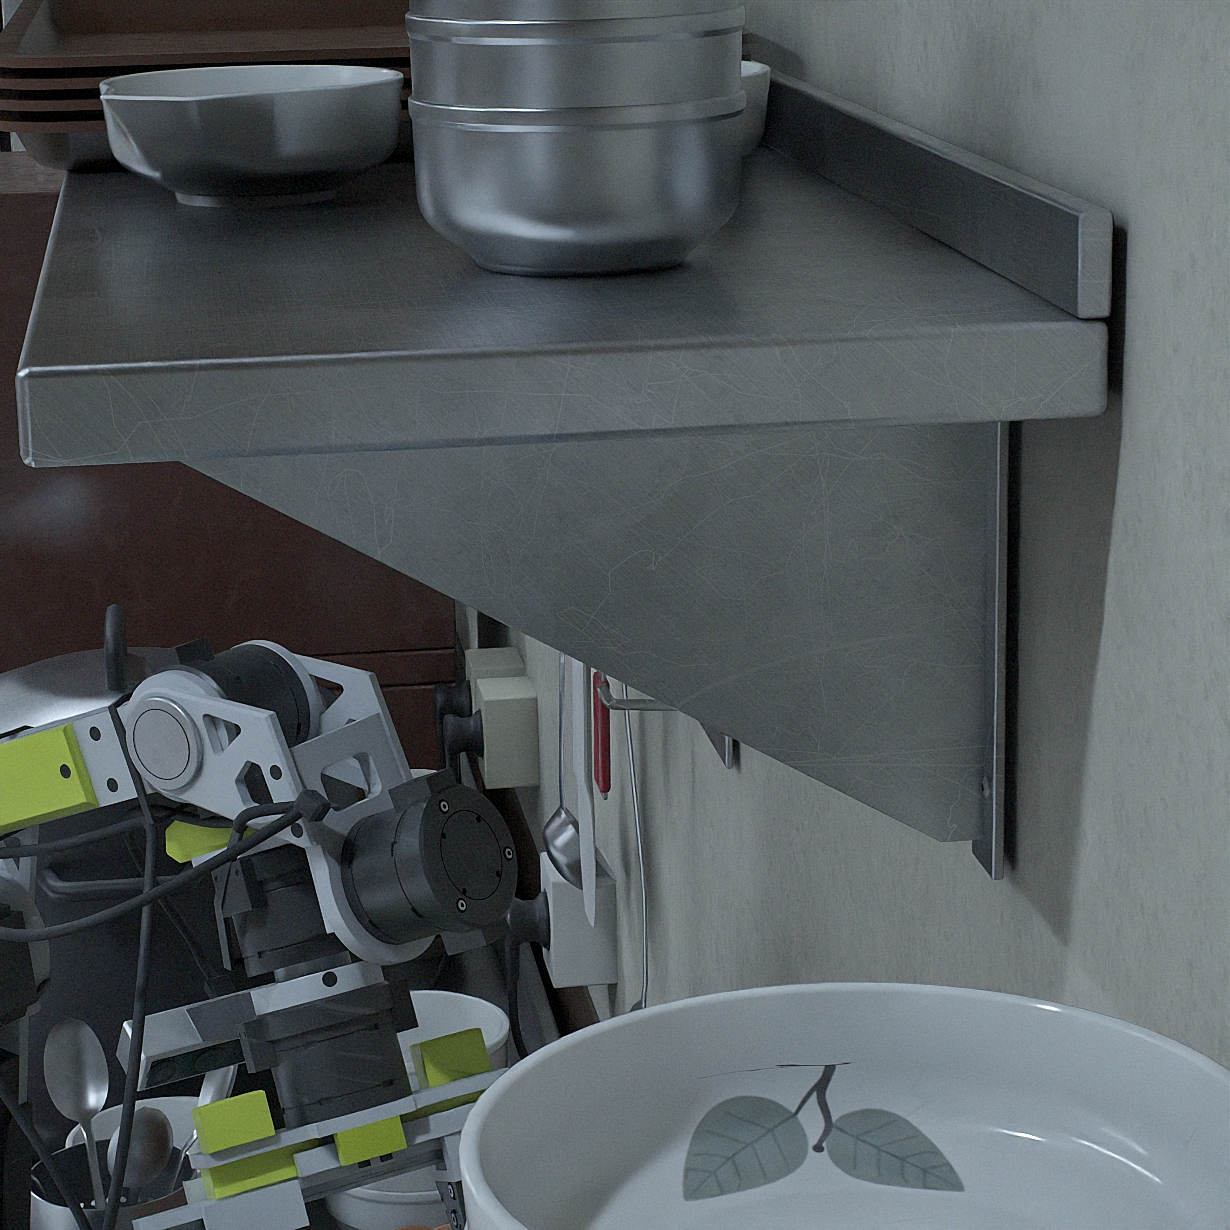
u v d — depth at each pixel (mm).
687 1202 638
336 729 1357
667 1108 654
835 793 1298
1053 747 961
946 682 1006
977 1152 652
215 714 1331
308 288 944
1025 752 994
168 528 2542
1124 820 890
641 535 979
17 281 2476
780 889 1436
